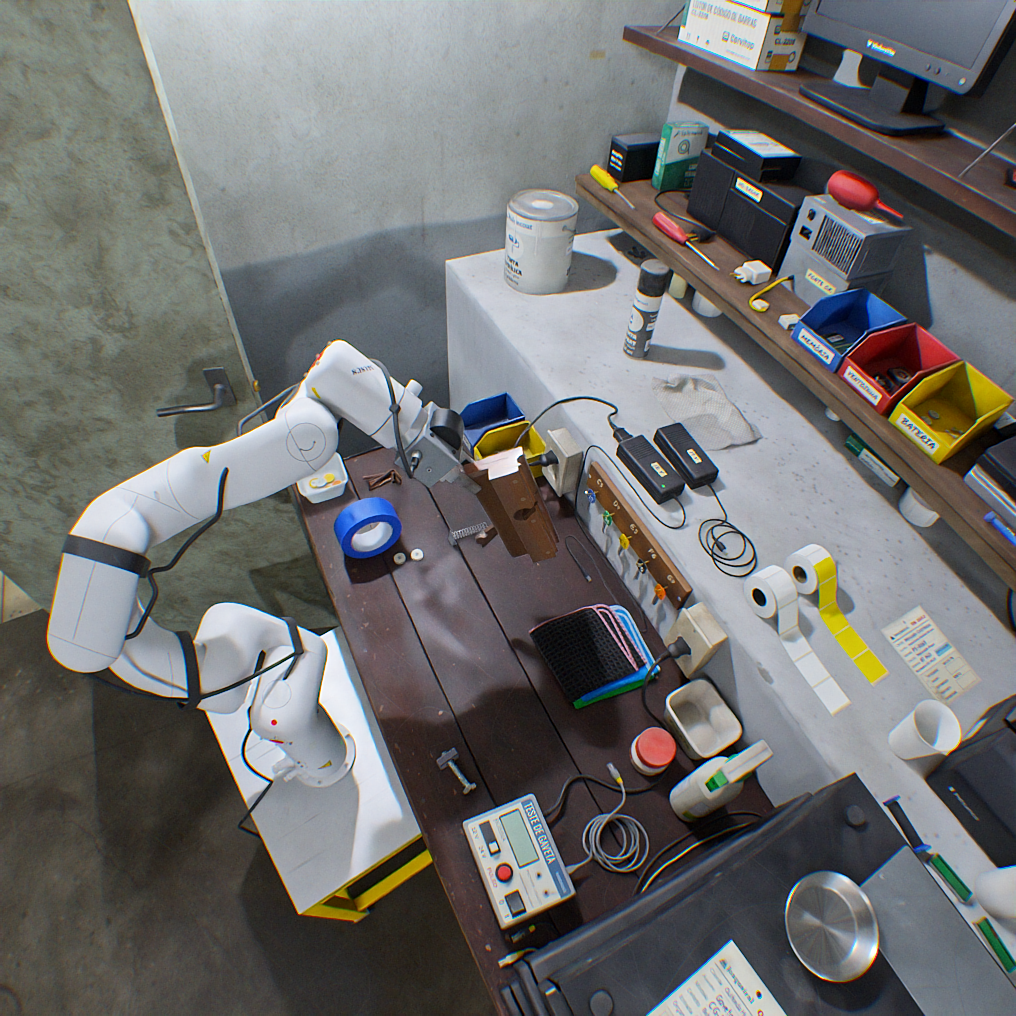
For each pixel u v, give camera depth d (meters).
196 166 1.014
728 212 1.147
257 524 1.429
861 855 0.566
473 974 1.327
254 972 1.291
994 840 0.634
